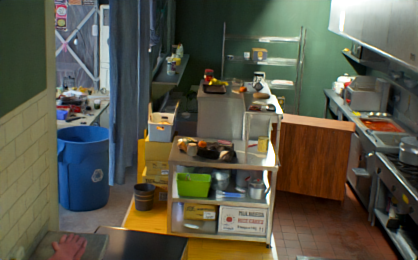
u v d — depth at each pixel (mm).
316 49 7947
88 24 9567
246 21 7907
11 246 1780
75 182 5367
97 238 2122
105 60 7792
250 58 8039
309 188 5952
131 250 3099
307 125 5802
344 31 5950
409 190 4349
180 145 4440
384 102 6656
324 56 7965
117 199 5794
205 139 4792
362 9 5254
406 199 4428
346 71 8001
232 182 4687
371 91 6795
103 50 7778
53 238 2106
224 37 7542
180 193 4343
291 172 5983
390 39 4351
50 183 2177
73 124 5942
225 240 4470
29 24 1830
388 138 5625
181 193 4343
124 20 3173
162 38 9549
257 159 4323
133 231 3328
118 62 3247
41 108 2009
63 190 5460
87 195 5419
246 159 4186
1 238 1689
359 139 5957
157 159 5068
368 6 5049
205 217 4602
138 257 3027
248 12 7873
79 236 2098
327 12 7805
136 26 3916
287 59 8010
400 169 4833
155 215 4875
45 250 2014
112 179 3390
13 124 1736
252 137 4858
